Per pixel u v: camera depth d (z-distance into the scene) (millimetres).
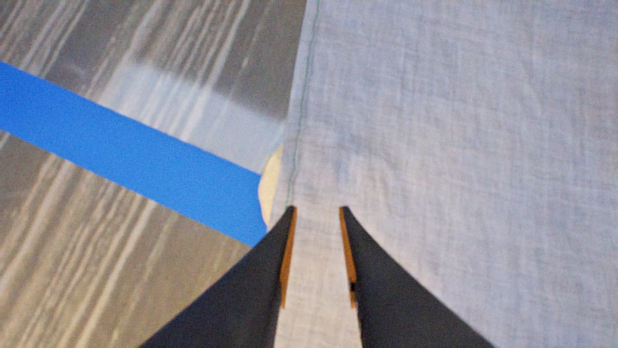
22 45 206
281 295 93
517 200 175
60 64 203
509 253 170
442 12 197
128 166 189
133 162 189
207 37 202
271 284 87
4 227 185
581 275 162
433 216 176
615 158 177
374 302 79
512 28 193
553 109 184
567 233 171
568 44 190
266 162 178
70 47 204
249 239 179
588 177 176
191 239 180
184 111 194
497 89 187
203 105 194
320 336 167
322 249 166
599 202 173
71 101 198
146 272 178
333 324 168
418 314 73
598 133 180
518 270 167
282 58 197
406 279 87
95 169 189
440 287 168
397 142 183
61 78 201
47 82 200
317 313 169
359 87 190
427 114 186
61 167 190
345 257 112
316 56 195
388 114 187
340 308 169
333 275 168
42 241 183
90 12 208
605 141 179
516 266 168
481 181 178
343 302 169
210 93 195
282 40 199
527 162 179
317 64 194
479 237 173
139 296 176
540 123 182
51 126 195
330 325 168
